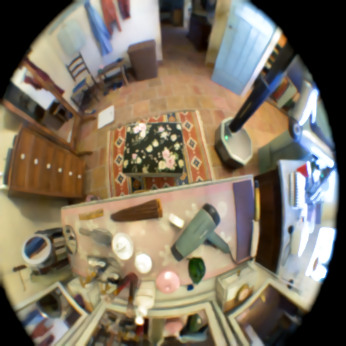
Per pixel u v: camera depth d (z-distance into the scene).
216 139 1.046
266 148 0.879
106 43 0.611
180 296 0.352
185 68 1.303
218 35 0.574
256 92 0.366
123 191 1.182
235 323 0.148
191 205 0.380
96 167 1.246
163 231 0.379
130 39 0.743
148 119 1.234
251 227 0.343
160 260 0.371
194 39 1.196
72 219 0.412
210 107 1.203
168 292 0.300
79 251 0.397
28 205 0.421
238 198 0.359
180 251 0.304
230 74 0.923
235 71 0.819
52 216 0.800
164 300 0.354
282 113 1.090
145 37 0.766
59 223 0.910
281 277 0.182
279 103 0.949
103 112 1.294
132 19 0.410
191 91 1.243
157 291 0.361
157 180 1.164
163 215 0.384
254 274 0.242
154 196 0.392
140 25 0.541
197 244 0.297
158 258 0.373
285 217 0.219
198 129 1.179
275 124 1.097
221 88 1.224
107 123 1.269
